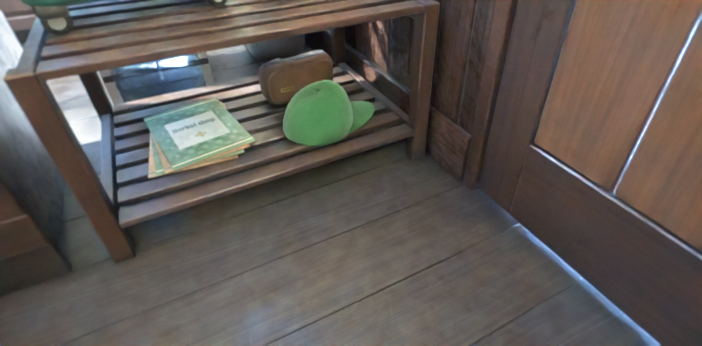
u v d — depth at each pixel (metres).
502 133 0.865
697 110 0.532
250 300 0.764
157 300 0.764
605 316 0.734
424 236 0.892
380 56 1.239
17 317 0.737
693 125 0.541
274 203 0.979
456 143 0.999
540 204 0.827
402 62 1.133
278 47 1.531
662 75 0.557
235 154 0.963
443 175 1.063
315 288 0.785
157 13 0.817
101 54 0.645
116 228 0.789
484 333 0.710
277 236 0.893
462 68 0.910
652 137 0.594
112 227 0.784
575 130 0.709
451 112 0.996
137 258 0.845
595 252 0.739
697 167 0.552
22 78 0.587
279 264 0.831
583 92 0.673
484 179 0.969
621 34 0.590
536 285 0.789
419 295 0.772
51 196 0.924
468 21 0.848
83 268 0.825
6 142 0.766
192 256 0.849
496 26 0.775
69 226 0.920
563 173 0.751
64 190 1.020
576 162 0.727
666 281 0.632
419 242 0.878
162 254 0.853
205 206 0.971
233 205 0.974
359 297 0.768
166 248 0.866
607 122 0.650
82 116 1.315
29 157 0.847
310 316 0.737
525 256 0.847
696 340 0.617
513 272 0.814
